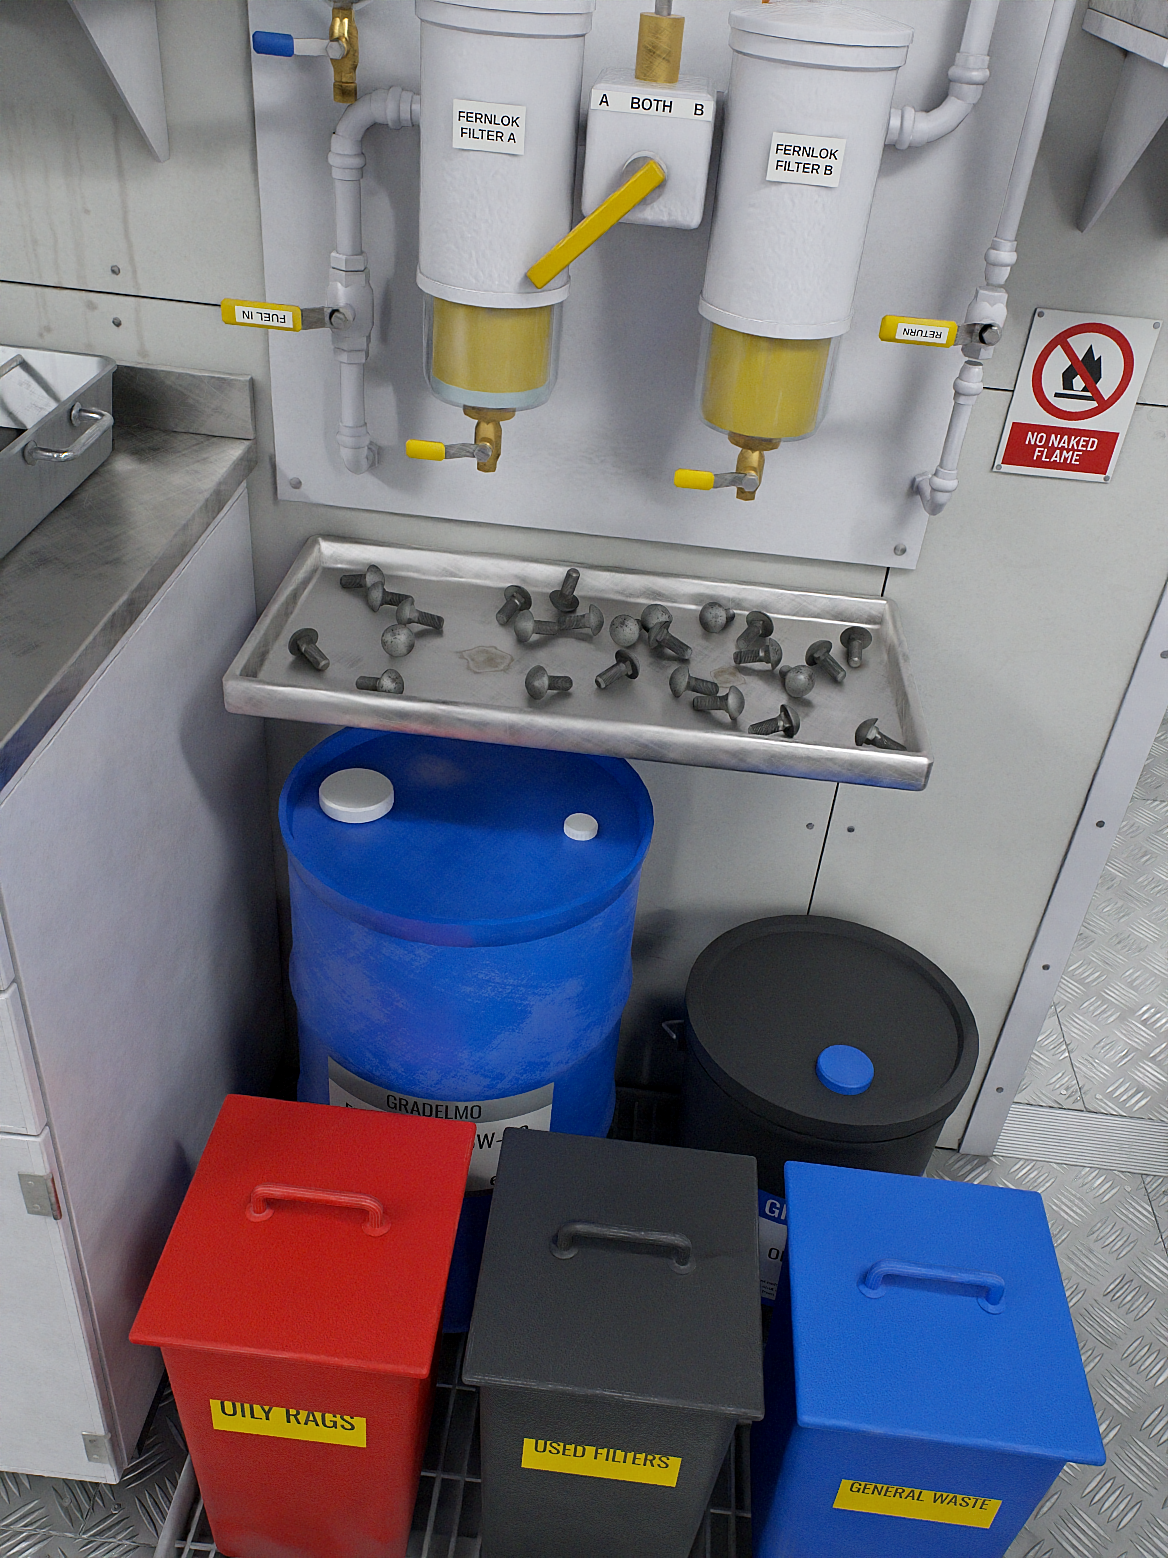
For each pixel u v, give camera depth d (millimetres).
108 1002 1133
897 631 1310
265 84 1143
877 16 923
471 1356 1061
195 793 1302
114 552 1099
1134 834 2507
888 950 1549
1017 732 1458
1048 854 1547
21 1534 1342
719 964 1509
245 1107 1247
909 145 1095
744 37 922
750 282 994
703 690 1230
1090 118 1117
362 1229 1149
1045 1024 2063
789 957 1529
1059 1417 1060
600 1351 1073
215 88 1160
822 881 1597
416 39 1114
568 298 1222
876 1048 1420
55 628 990
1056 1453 1037
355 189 1131
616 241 1190
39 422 1087
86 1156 1125
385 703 1135
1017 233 1172
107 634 1014
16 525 1080
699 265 1196
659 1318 1102
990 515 1319
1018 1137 1871
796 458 1289
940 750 1479
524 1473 1149
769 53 910
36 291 1273
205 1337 1056
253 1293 1091
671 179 980
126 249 1244
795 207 957
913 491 1288
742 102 945
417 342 1257
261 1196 1134
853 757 1127
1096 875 1550
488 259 995
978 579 1359
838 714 1232
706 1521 1367
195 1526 1324
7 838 909
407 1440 1150
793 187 950
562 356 1252
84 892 1053
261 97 1149
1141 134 1027
